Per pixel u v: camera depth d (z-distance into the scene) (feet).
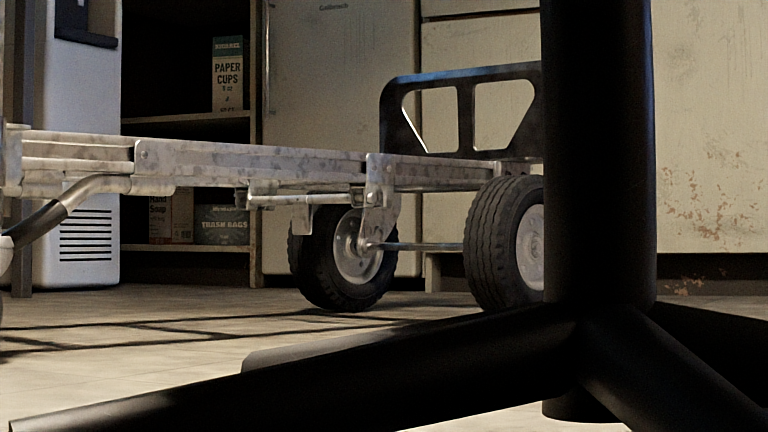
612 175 1.646
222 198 13.338
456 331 1.623
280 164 5.746
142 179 5.178
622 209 1.642
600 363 1.507
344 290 7.503
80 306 8.131
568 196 1.675
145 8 12.523
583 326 1.615
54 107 9.958
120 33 10.742
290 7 10.927
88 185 4.997
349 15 10.586
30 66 9.171
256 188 6.800
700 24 8.829
